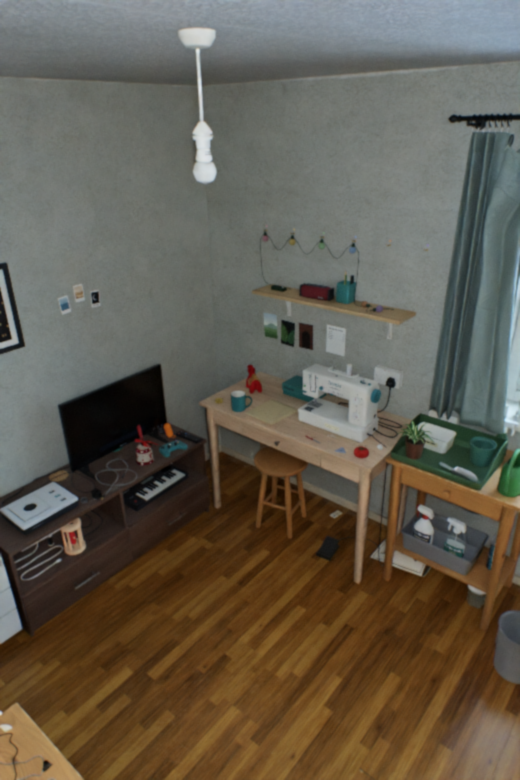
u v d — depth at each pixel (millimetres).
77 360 2897
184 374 3548
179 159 3067
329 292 2825
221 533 3232
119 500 2824
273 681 2369
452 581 2863
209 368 3720
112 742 2147
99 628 2636
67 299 2756
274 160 2902
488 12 1114
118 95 2681
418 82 2316
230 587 2854
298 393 3128
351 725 2190
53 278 2670
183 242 3249
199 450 3237
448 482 2388
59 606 2660
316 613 2692
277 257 3111
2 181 2369
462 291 2389
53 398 2846
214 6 1004
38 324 2673
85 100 2559
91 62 1831
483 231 2210
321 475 3486
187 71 2204
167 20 1129
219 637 2577
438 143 2349
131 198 2892
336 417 2778
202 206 3290
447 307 2455
